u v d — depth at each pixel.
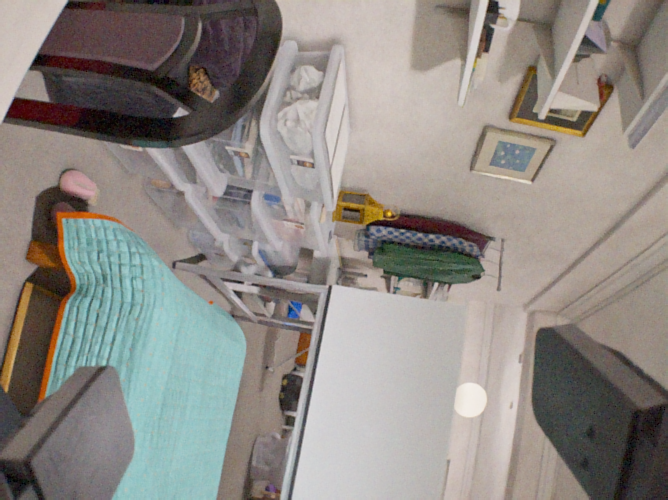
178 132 0.643
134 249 1.424
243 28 1.297
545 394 0.095
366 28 1.571
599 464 0.071
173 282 1.480
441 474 2.225
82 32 0.701
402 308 2.510
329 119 1.615
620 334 2.993
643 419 0.063
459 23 1.395
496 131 1.946
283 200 2.212
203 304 1.748
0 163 1.301
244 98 0.675
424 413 2.329
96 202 1.845
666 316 2.419
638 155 1.876
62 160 1.614
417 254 2.750
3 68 0.364
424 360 2.415
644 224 2.320
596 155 1.958
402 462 2.258
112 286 1.386
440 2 1.400
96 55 0.684
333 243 3.393
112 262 1.389
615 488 0.066
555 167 2.122
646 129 1.352
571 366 0.083
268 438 5.232
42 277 1.595
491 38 1.320
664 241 2.414
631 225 2.364
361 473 2.252
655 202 2.098
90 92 1.363
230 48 1.250
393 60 1.699
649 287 2.683
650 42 1.231
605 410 0.070
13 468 0.061
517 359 5.374
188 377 1.596
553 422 0.091
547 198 2.397
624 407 0.064
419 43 1.592
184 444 1.599
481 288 3.952
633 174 2.014
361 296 2.544
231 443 4.286
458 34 1.380
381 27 1.554
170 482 1.501
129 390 1.311
